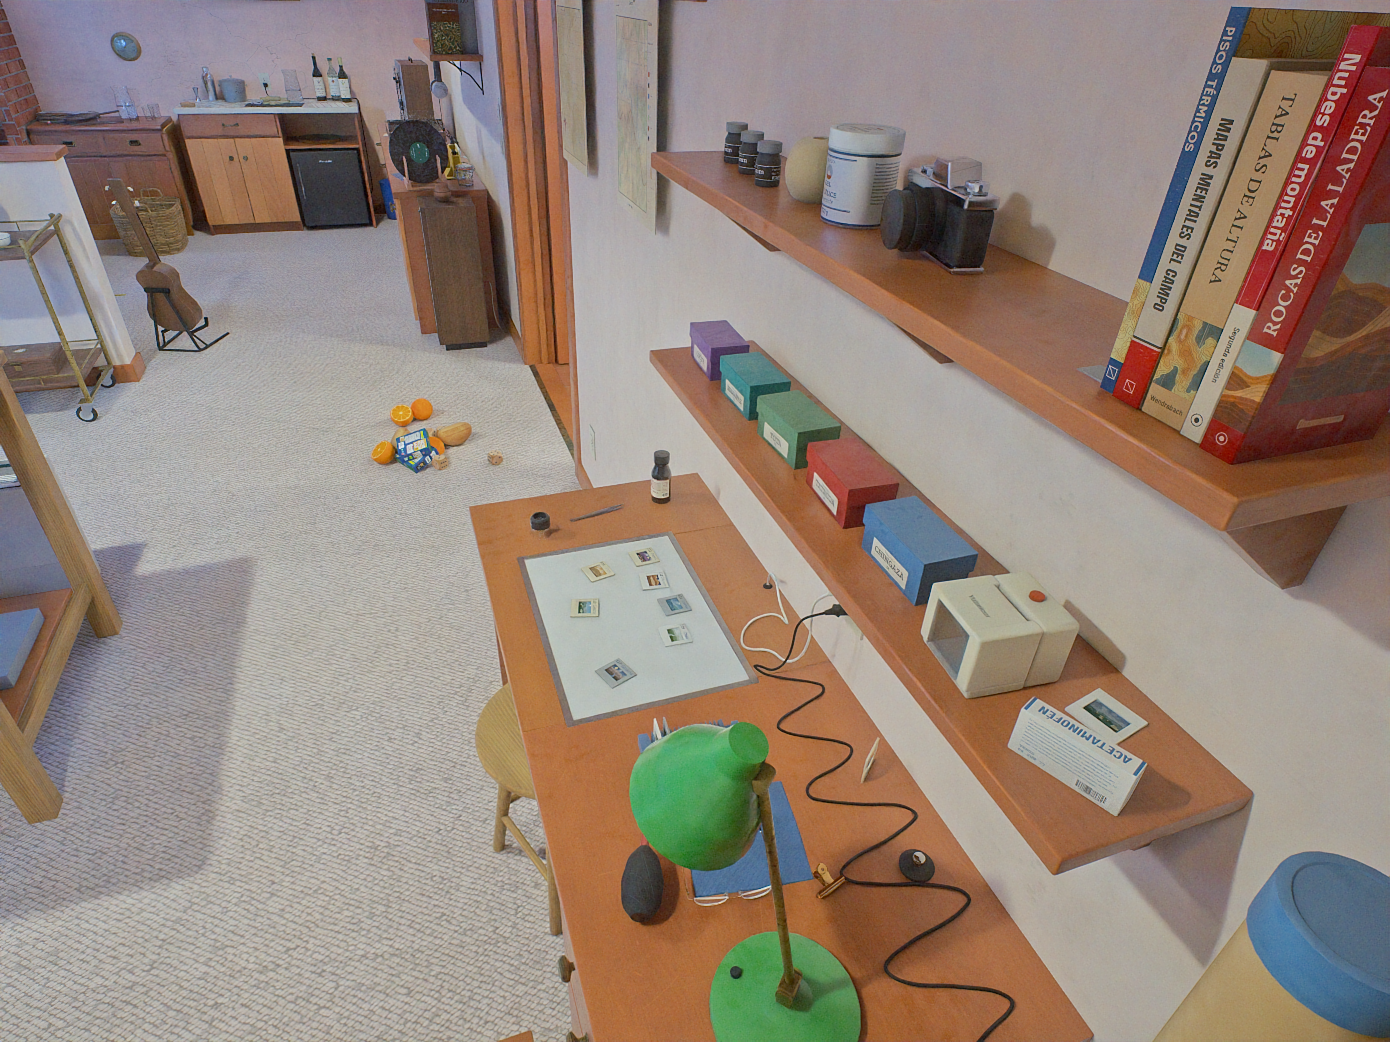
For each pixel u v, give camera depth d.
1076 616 0.824
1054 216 0.767
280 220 6.291
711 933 0.980
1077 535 0.805
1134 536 0.739
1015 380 0.569
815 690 1.326
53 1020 1.588
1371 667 0.565
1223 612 0.666
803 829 1.106
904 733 1.190
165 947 1.713
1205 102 0.442
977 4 0.817
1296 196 0.404
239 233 6.286
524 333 4.253
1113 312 0.677
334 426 3.690
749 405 1.185
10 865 1.855
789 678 1.341
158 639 2.490
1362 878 0.356
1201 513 0.448
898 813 1.133
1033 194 0.787
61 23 5.636
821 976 0.921
